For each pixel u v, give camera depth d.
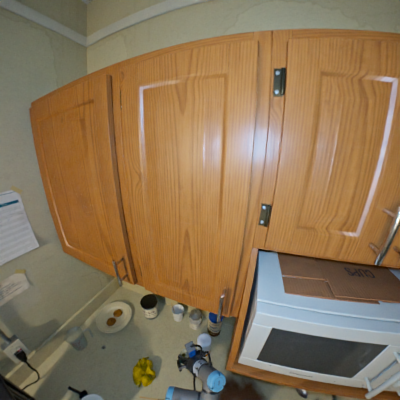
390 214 0.211
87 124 0.403
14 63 0.408
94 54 0.649
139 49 0.576
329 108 0.223
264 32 0.225
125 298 1.049
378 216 0.237
